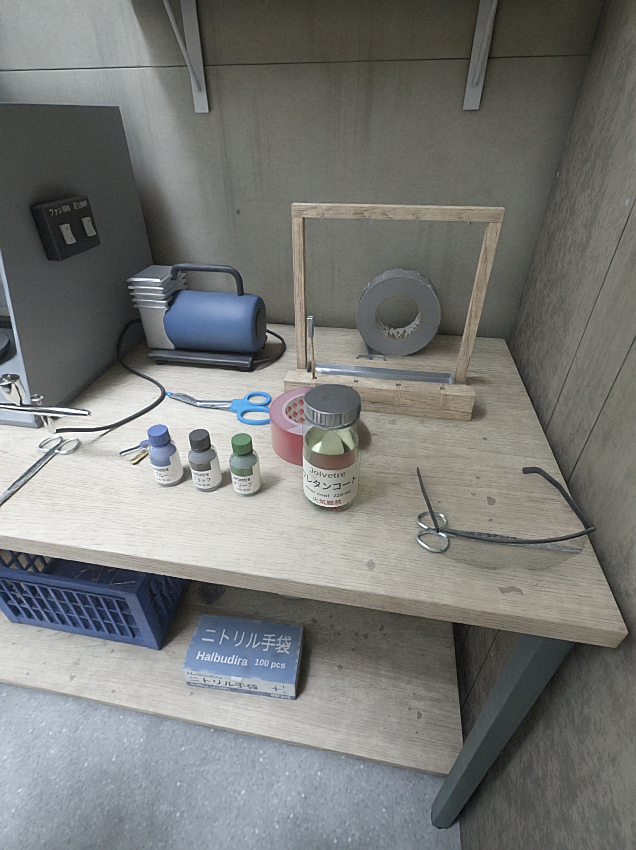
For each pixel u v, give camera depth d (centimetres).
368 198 76.6
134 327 83.2
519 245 76.7
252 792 91.4
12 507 49.7
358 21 63.5
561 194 66.1
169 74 71.3
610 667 41.2
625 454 42.3
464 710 91.8
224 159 77.2
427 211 56.6
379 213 57.8
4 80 76.2
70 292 65.7
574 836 44.5
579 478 51.2
